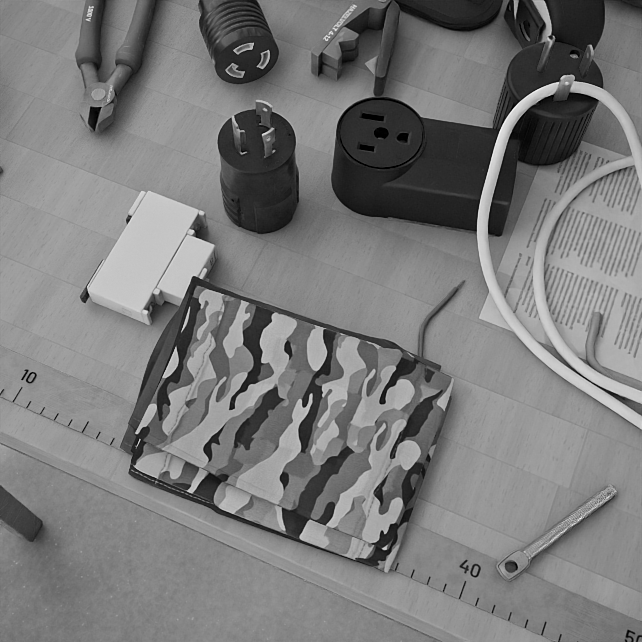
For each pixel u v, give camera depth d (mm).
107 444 565
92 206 639
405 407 564
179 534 1394
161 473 544
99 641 1326
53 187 645
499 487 557
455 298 612
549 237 628
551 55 628
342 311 606
